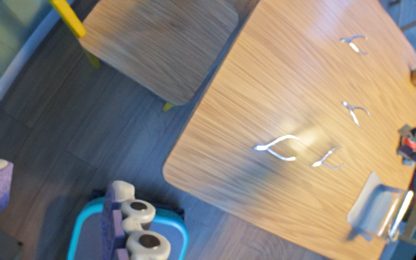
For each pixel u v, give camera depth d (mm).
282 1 432
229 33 716
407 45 573
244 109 405
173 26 662
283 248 1317
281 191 429
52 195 951
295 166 439
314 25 456
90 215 783
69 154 976
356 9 500
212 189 387
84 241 774
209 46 696
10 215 889
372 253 524
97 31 599
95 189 951
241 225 1230
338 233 479
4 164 85
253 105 411
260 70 415
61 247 957
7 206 886
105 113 1024
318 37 459
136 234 72
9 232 883
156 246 68
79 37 585
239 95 402
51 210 948
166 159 366
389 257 1563
